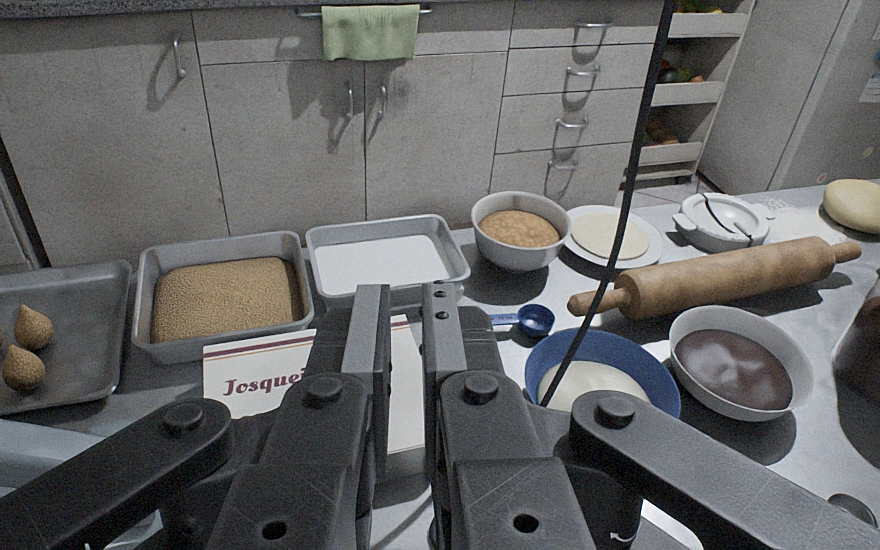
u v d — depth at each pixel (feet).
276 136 5.682
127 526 0.233
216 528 0.197
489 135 6.348
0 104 4.802
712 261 2.257
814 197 3.081
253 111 5.474
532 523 0.205
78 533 0.215
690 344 2.079
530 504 0.208
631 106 6.648
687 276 2.192
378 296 0.402
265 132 5.628
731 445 1.871
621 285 2.223
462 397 0.293
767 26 7.245
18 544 0.208
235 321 2.036
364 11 5.053
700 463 0.252
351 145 5.960
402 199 6.525
